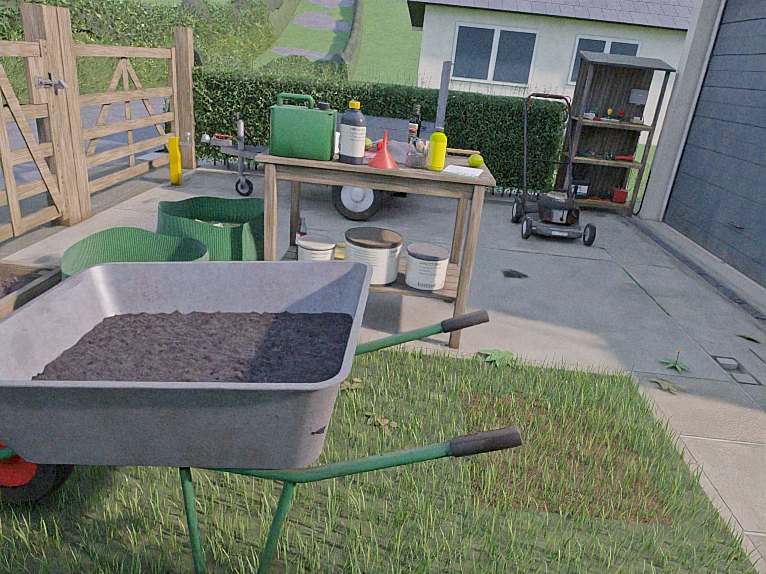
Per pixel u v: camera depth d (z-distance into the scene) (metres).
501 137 5.144
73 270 1.916
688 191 4.697
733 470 1.816
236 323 1.415
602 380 2.286
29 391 0.936
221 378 1.166
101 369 1.212
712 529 1.555
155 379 1.158
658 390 2.259
